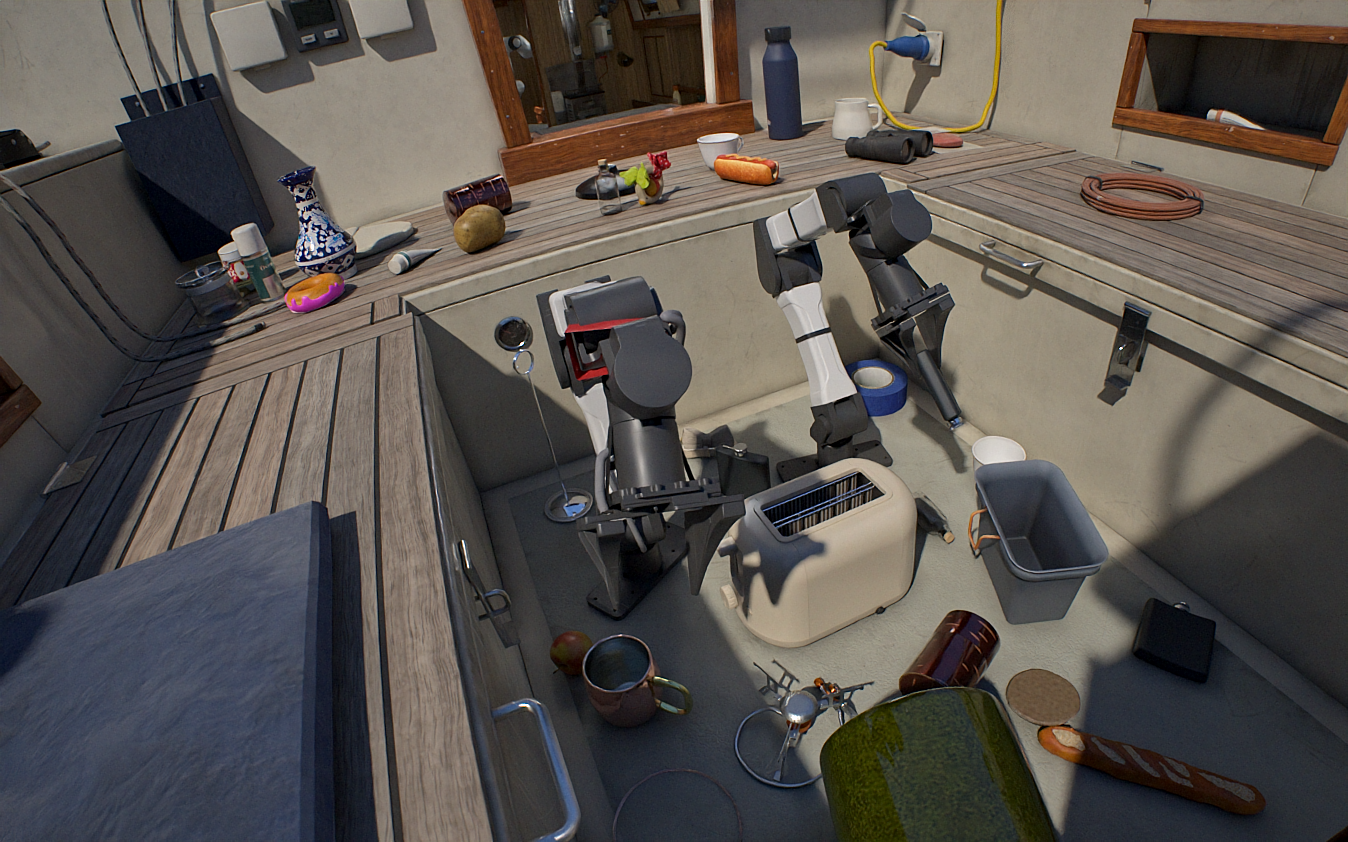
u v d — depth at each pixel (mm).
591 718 816
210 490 611
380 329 887
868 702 782
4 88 1051
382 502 558
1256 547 716
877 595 861
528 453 1236
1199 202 877
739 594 868
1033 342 991
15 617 425
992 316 1062
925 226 740
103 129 1158
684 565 1021
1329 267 702
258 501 584
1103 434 910
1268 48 1013
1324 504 623
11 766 308
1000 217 950
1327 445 604
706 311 1227
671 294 1181
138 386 876
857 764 559
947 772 509
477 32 1327
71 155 984
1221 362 681
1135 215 890
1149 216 881
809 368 1079
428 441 644
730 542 840
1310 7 811
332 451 639
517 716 644
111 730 324
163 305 1144
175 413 774
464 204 1209
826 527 808
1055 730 688
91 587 446
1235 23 908
